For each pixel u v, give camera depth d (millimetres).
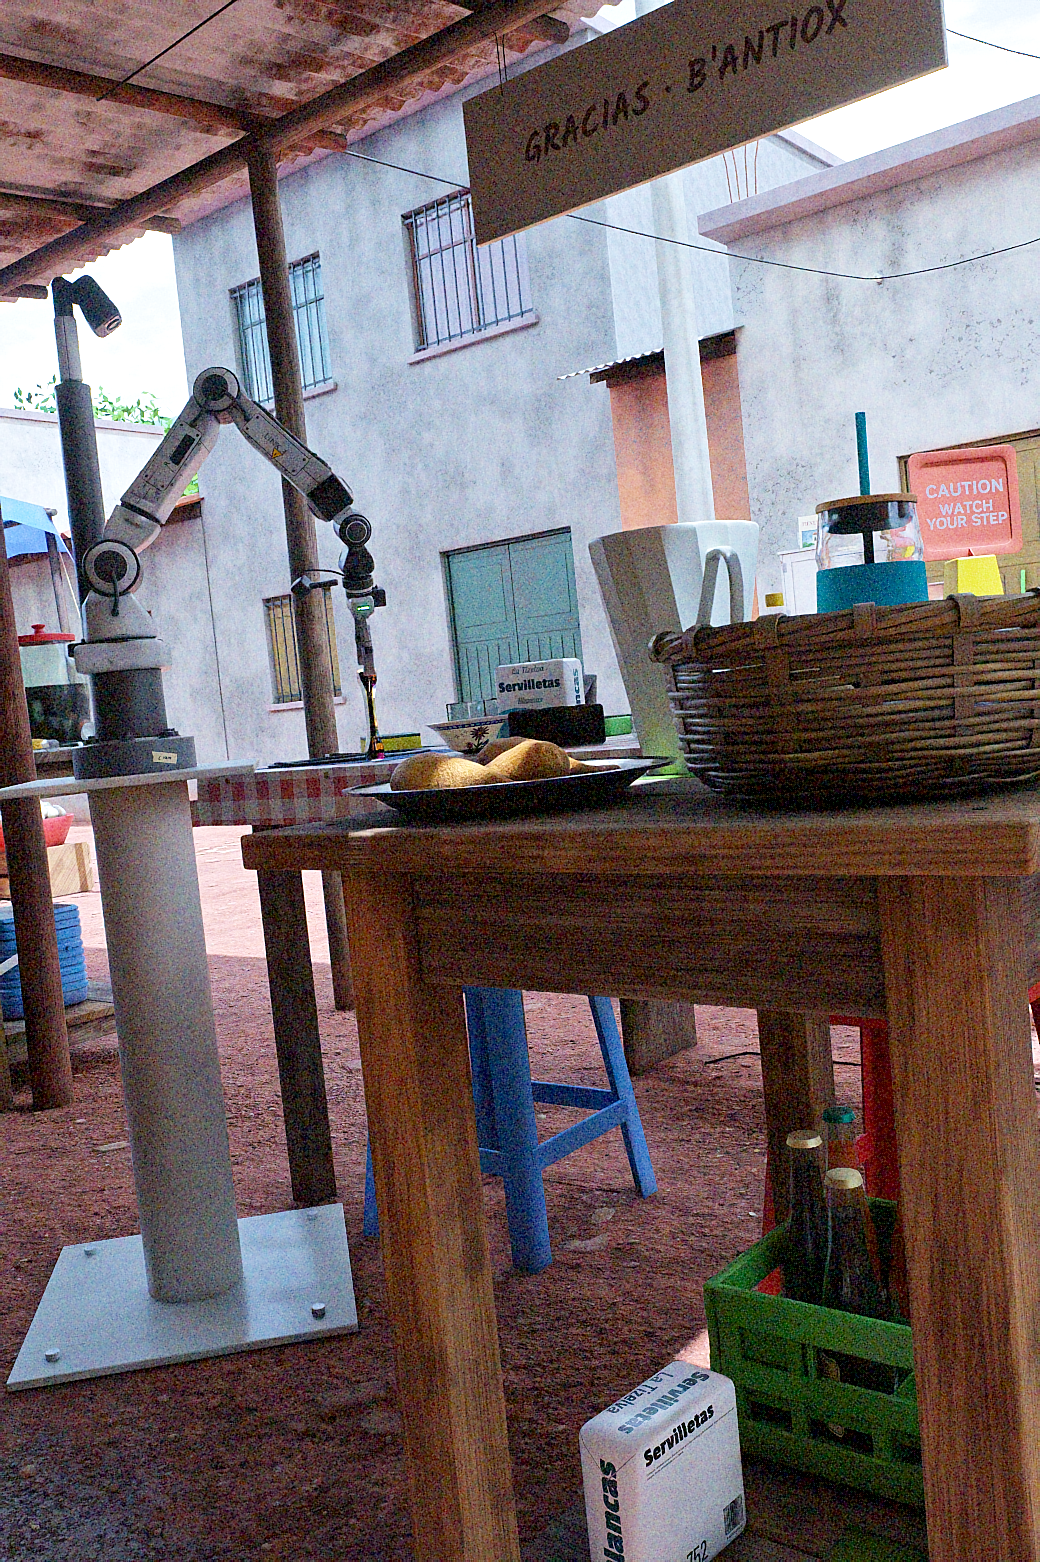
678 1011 2907
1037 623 639
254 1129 2667
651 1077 2744
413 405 10408
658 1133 2404
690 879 732
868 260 7828
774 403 8311
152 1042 1829
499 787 792
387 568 10778
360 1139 2540
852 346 7951
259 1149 2536
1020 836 556
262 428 1845
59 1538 1347
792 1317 1049
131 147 3734
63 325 1911
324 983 4069
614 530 9348
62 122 3483
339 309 10803
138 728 1826
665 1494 930
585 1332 1677
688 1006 2939
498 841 739
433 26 3278
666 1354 1601
